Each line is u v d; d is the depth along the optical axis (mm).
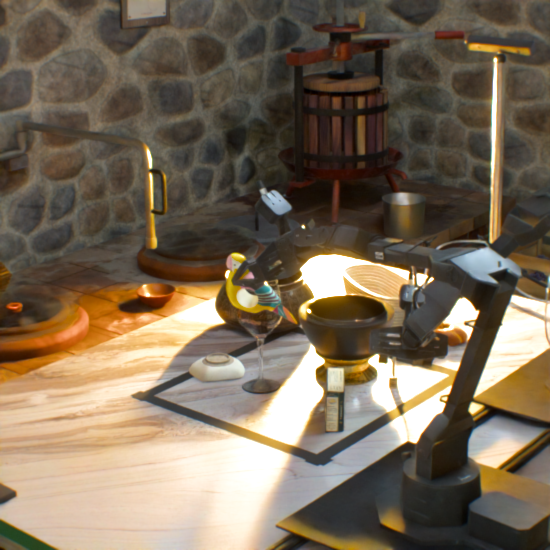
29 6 3727
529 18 4447
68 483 2096
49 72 3851
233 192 4732
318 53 4208
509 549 1786
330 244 1951
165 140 4365
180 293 3658
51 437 2271
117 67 4108
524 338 2713
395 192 4607
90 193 4107
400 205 4098
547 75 4471
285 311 2119
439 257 1764
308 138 4350
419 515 1873
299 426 2306
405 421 2317
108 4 4009
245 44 4602
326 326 2415
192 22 4347
